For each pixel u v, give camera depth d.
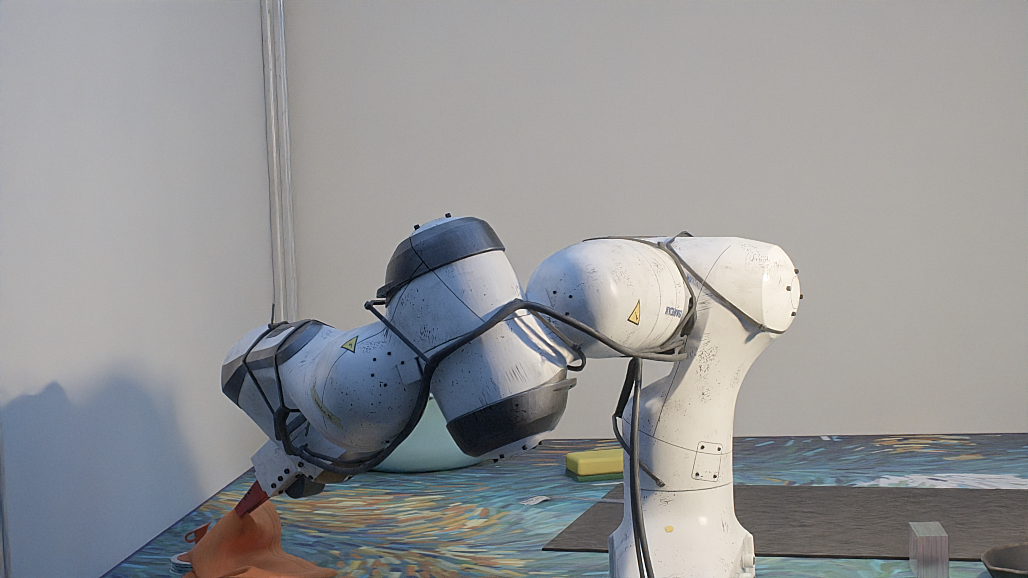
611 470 3.116
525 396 1.958
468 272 1.969
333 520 2.912
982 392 3.370
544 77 3.413
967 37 3.319
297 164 3.480
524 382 1.963
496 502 2.991
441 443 3.182
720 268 2.201
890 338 3.381
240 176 3.296
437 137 3.445
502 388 1.956
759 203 3.387
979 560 2.540
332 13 3.448
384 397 2.001
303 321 2.182
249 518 2.588
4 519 2.250
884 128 3.350
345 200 3.475
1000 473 3.058
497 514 2.912
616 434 2.275
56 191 2.512
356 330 2.031
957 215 3.348
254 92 3.387
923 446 3.286
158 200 2.892
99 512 2.633
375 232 3.474
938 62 3.329
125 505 2.729
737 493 2.969
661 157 3.401
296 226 3.491
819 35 3.349
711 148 3.389
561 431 3.466
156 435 2.861
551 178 3.427
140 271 2.810
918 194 3.353
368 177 3.467
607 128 3.407
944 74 3.329
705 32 3.372
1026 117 3.319
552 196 3.430
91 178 2.632
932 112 3.338
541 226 3.437
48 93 2.492
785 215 3.384
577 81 3.406
